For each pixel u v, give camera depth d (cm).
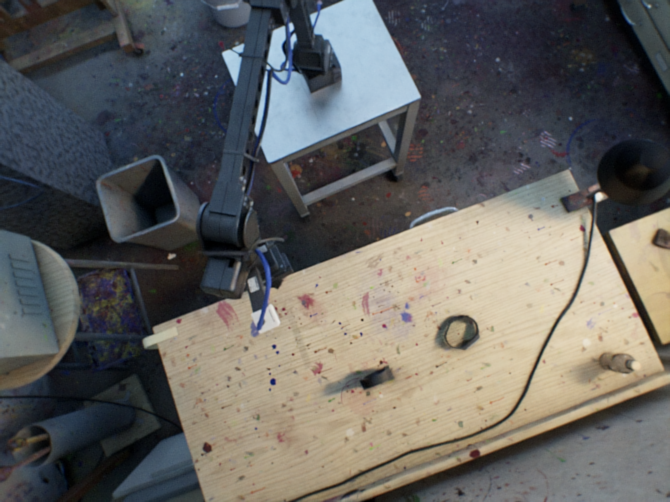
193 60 205.2
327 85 124.1
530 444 90.6
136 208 179.6
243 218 67.0
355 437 92.5
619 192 82.4
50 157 150.7
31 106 151.8
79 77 207.4
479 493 77.9
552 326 93.5
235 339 97.0
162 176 171.9
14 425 183.4
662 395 89.3
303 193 192.5
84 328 156.0
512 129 191.3
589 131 189.1
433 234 97.8
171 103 202.6
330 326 96.2
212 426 94.5
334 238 188.8
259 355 96.2
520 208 97.6
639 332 92.2
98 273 159.7
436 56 198.3
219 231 65.5
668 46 171.4
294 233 190.1
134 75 205.8
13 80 147.2
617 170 80.1
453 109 194.2
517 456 87.2
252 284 76.8
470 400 92.2
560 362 92.3
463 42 198.6
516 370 92.6
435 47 199.0
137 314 155.0
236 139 67.6
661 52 175.5
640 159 73.1
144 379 184.6
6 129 132.7
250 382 95.4
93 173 177.4
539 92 193.0
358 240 188.0
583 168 186.9
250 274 77.9
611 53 193.8
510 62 195.9
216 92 202.0
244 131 67.6
